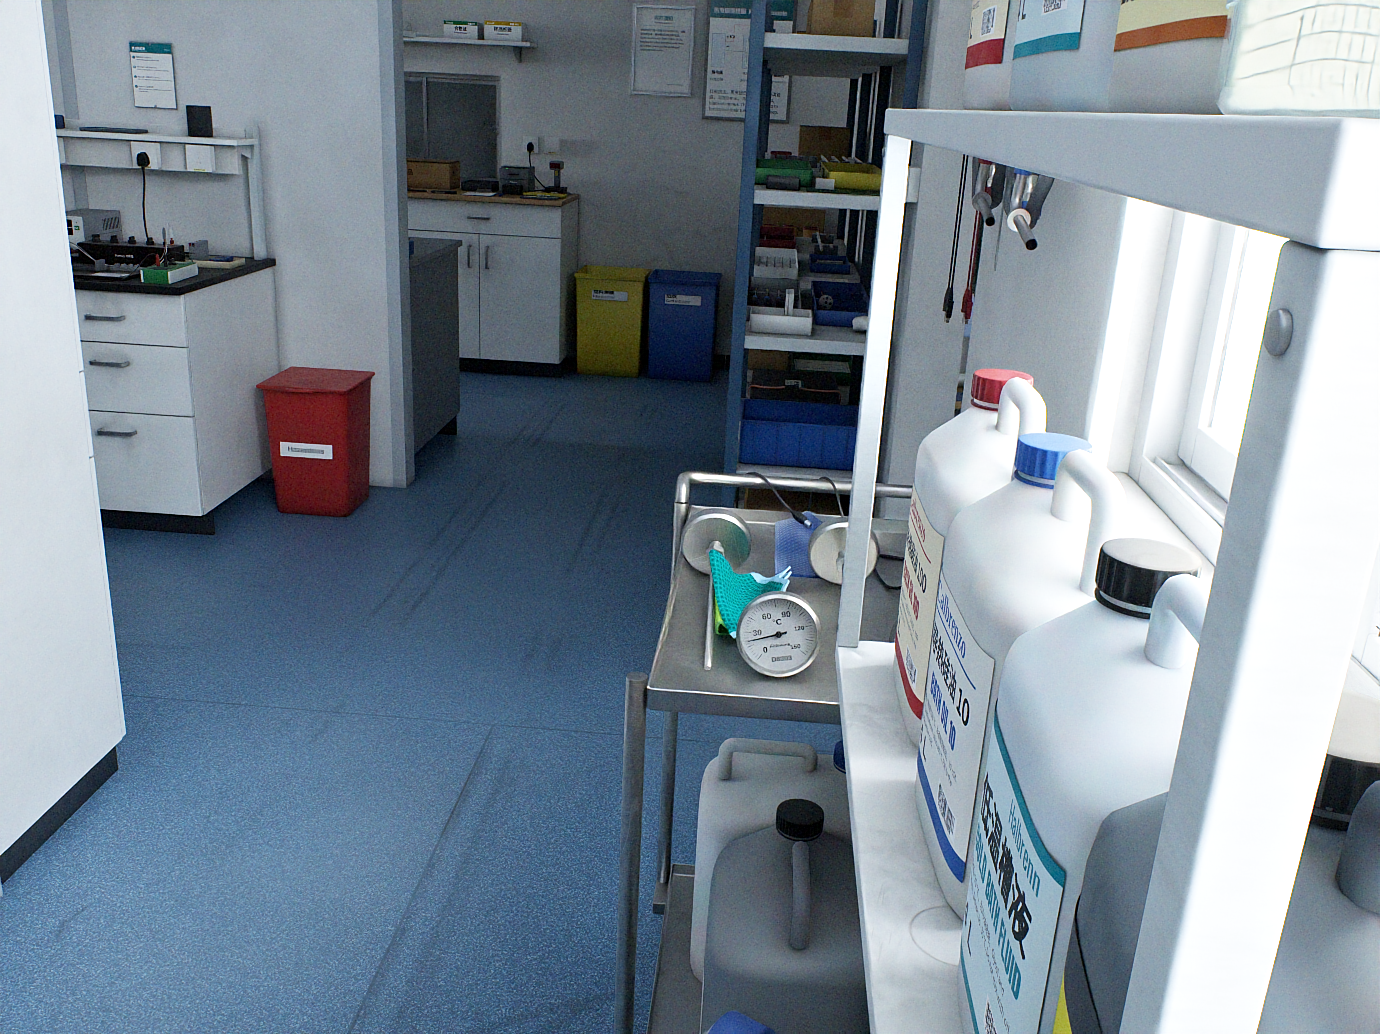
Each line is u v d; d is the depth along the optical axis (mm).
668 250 6847
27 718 2328
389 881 2353
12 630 2261
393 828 2522
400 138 4296
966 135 562
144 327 3790
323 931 2205
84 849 2402
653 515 4504
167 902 2261
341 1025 1987
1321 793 387
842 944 1527
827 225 6740
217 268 4111
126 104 4275
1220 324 1149
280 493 4292
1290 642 214
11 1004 1995
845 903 1586
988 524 783
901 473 3194
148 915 2223
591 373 6717
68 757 2480
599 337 6643
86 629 2514
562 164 6466
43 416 2311
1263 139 216
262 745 2810
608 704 3084
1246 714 219
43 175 2258
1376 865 363
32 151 2219
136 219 4405
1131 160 296
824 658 1479
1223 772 223
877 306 1051
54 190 2295
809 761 1859
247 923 2216
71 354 2389
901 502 3220
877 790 916
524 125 6683
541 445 5326
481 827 2541
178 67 4221
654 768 2800
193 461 3924
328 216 4351
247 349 4247
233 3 4140
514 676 3206
